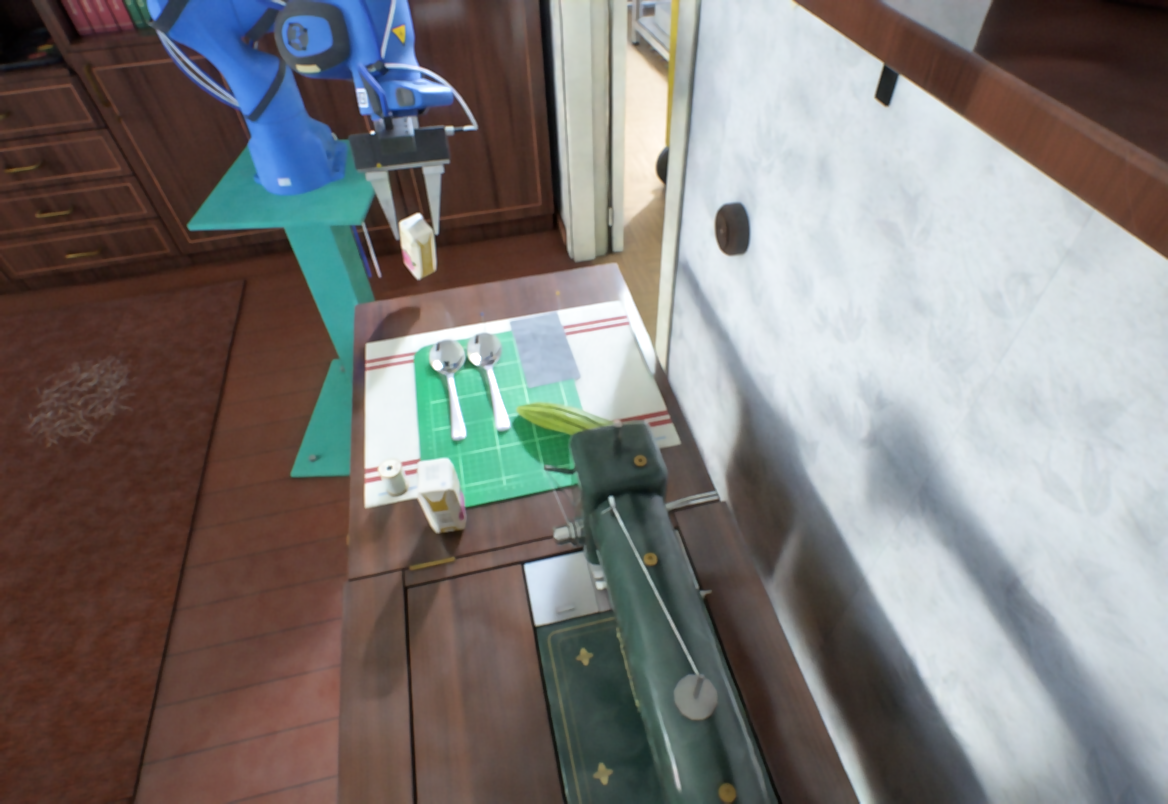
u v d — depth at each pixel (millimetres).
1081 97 175
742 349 949
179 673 1386
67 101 1899
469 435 842
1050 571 457
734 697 424
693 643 434
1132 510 387
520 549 731
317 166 1286
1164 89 178
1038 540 463
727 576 703
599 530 512
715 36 837
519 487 785
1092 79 184
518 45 1964
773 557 979
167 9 1022
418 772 579
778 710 608
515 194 2324
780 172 736
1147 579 385
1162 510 368
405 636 665
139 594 1508
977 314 481
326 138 1335
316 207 1253
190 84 1944
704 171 964
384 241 2390
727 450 1098
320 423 1852
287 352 2078
